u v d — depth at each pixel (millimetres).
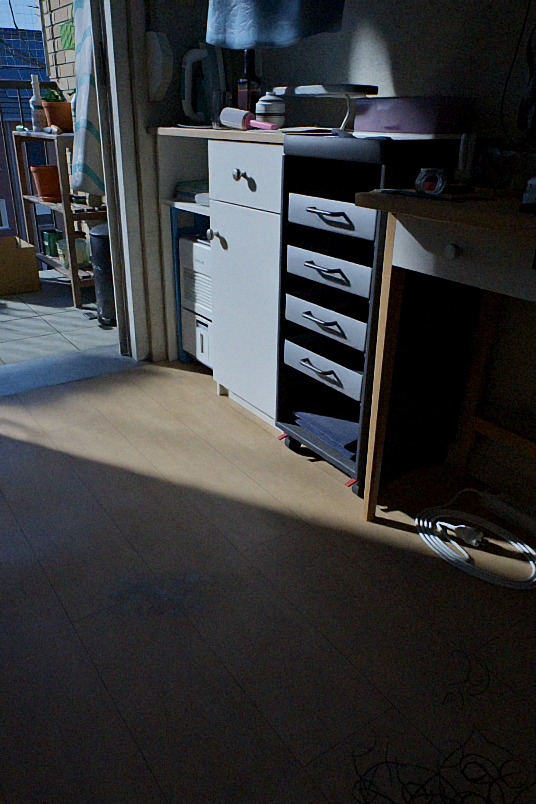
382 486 1639
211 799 884
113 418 1986
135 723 993
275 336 1749
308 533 1451
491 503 1530
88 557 1363
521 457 1559
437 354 1523
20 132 3210
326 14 1417
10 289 3307
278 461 1751
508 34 1339
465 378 1649
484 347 1507
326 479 1667
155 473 1685
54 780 906
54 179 3325
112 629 1174
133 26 1967
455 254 1067
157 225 2251
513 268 1009
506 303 1495
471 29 1408
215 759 939
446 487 1638
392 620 1203
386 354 1310
